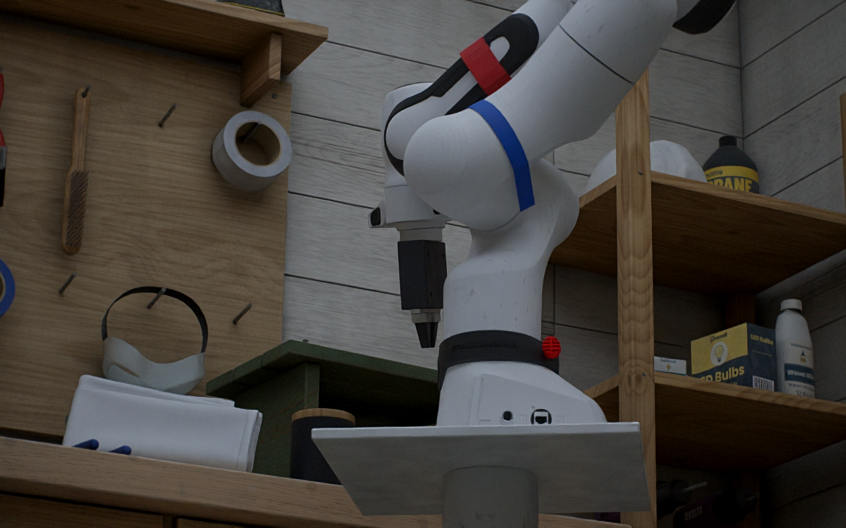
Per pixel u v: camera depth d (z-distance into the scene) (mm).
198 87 3463
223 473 2629
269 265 3428
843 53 3732
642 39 2424
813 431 3464
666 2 2426
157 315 3315
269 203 3460
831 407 3368
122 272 3309
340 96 3606
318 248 3503
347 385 2992
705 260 3658
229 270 3393
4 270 3170
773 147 3883
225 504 2618
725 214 3459
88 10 3352
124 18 3377
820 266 3693
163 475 2592
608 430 2231
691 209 3441
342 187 3557
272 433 2926
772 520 3694
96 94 3377
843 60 3729
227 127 3395
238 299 3385
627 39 2419
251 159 3469
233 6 3372
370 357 2924
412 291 2790
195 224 3390
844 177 3568
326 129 3575
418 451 2306
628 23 2415
